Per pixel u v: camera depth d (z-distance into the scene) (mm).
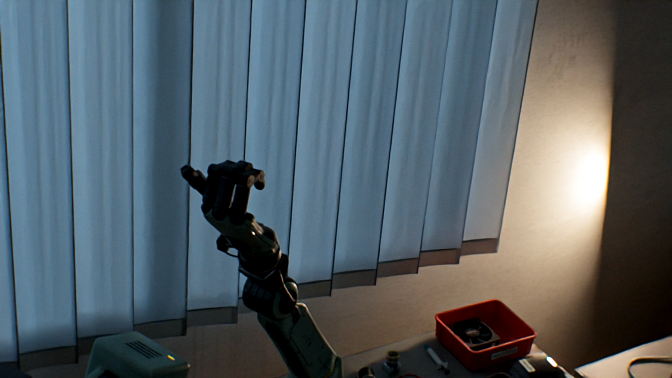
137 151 2134
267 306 1821
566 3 2627
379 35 2295
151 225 2218
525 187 2828
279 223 2369
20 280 2126
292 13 2161
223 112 2184
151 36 2041
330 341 2712
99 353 1669
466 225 2680
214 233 2300
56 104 1992
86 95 2027
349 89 2302
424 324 2857
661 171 3081
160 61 2069
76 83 2010
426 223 2611
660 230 3195
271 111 2244
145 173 2162
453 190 2590
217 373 2571
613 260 3143
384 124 2394
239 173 1691
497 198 2672
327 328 2688
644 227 3151
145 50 2049
